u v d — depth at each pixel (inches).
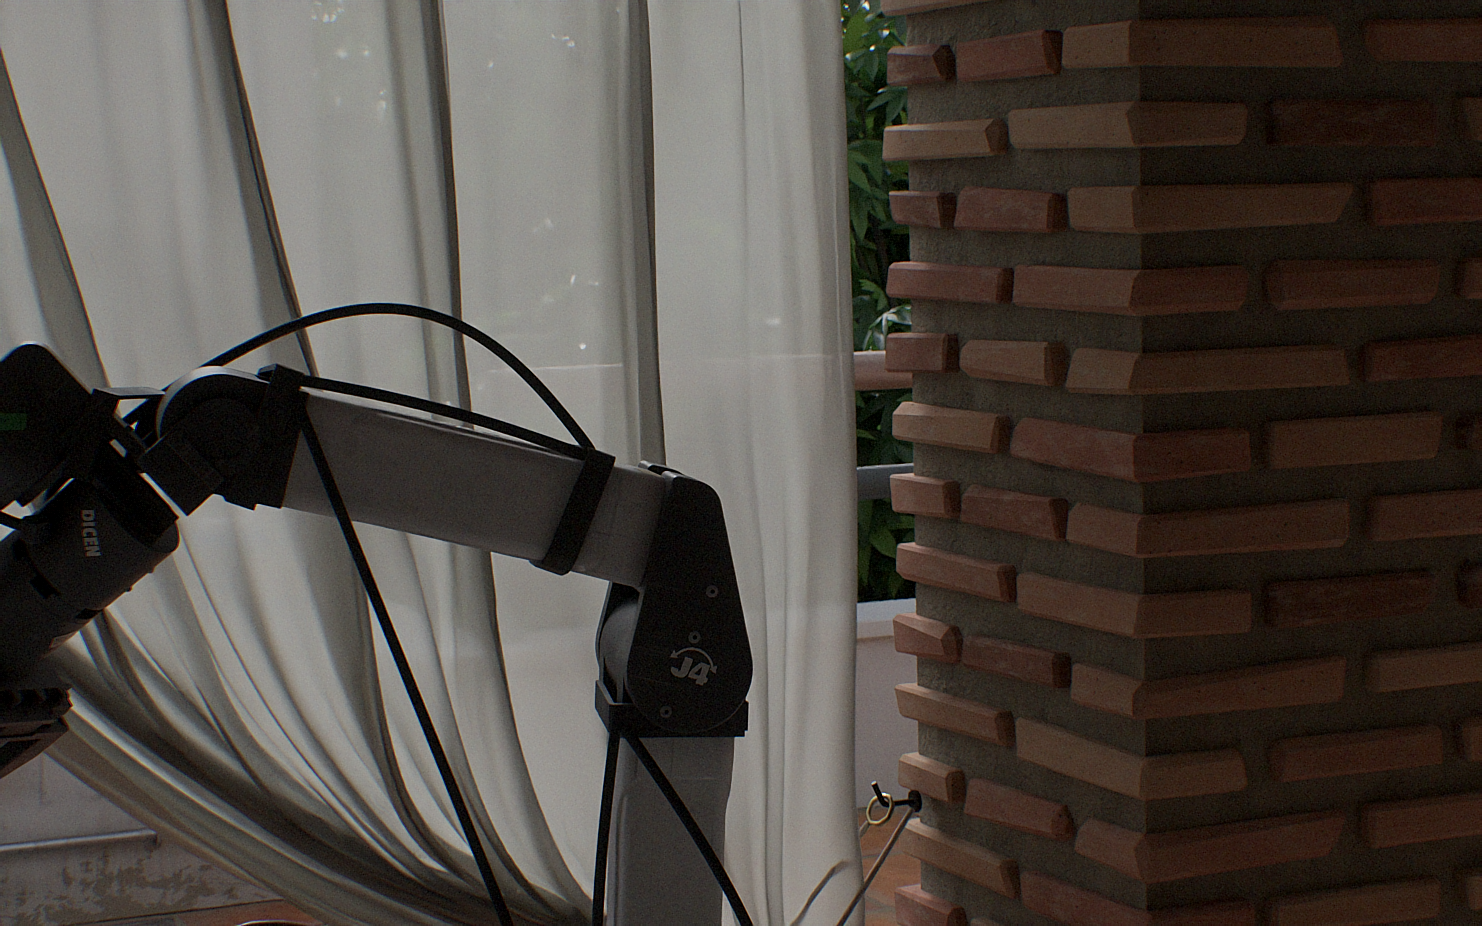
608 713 55.63
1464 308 97.61
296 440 53.96
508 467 55.27
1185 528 93.16
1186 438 92.69
